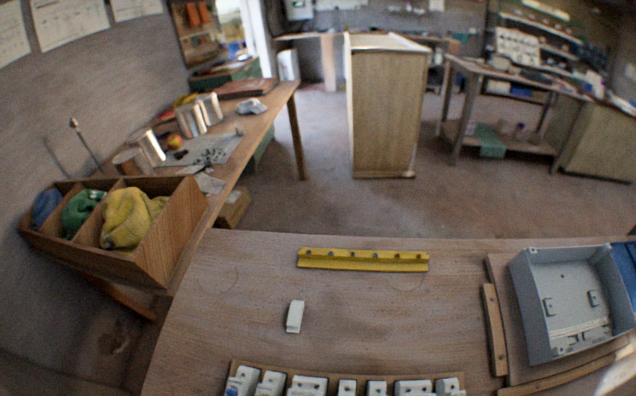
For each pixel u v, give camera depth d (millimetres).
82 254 412
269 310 355
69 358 582
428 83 3126
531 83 1227
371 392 219
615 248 332
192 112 845
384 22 2965
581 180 1716
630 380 124
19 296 438
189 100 1199
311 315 346
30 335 433
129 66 914
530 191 1660
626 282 267
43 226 447
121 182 551
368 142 1663
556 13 1785
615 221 1302
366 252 413
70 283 701
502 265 355
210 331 330
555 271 323
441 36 2633
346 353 301
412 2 2630
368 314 341
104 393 594
